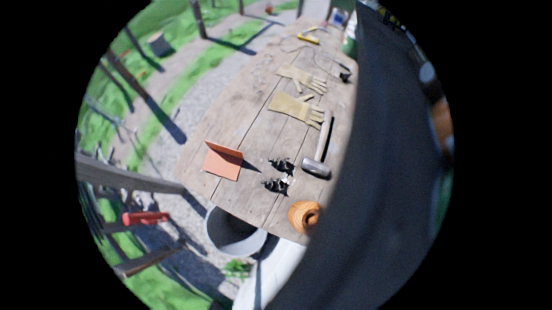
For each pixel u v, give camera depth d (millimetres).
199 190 484
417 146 61
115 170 473
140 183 672
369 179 55
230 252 774
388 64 83
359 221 50
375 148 59
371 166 57
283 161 507
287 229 458
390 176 56
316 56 683
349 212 52
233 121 555
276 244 906
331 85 623
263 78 617
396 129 63
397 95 72
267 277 636
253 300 543
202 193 482
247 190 491
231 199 481
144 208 1157
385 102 68
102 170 362
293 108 565
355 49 627
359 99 76
